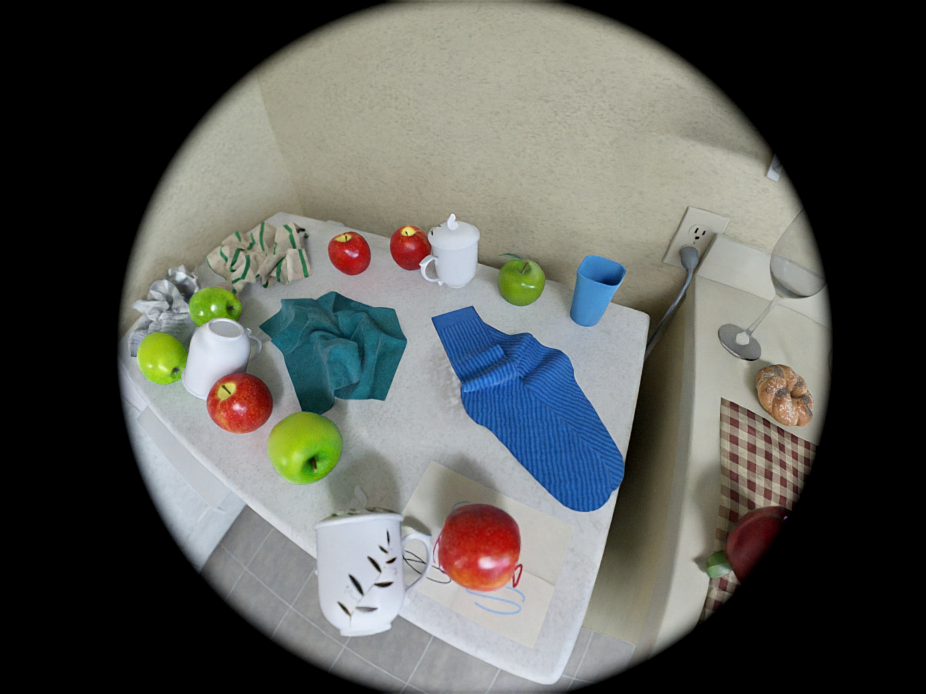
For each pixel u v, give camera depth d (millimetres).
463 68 456
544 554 307
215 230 687
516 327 507
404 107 546
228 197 686
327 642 821
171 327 468
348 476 360
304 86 585
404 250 546
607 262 459
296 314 486
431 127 555
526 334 455
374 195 740
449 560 252
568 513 333
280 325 510
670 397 468
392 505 340
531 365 451
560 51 385
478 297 553
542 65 409
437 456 375
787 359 399
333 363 419
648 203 489
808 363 393
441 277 540
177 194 567
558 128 468
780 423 335
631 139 433
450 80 478
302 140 702
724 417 346
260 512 333
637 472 485
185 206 597
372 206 769
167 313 482
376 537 257
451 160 590
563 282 684
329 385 408
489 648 255
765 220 414
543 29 370
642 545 356
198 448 375
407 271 601
